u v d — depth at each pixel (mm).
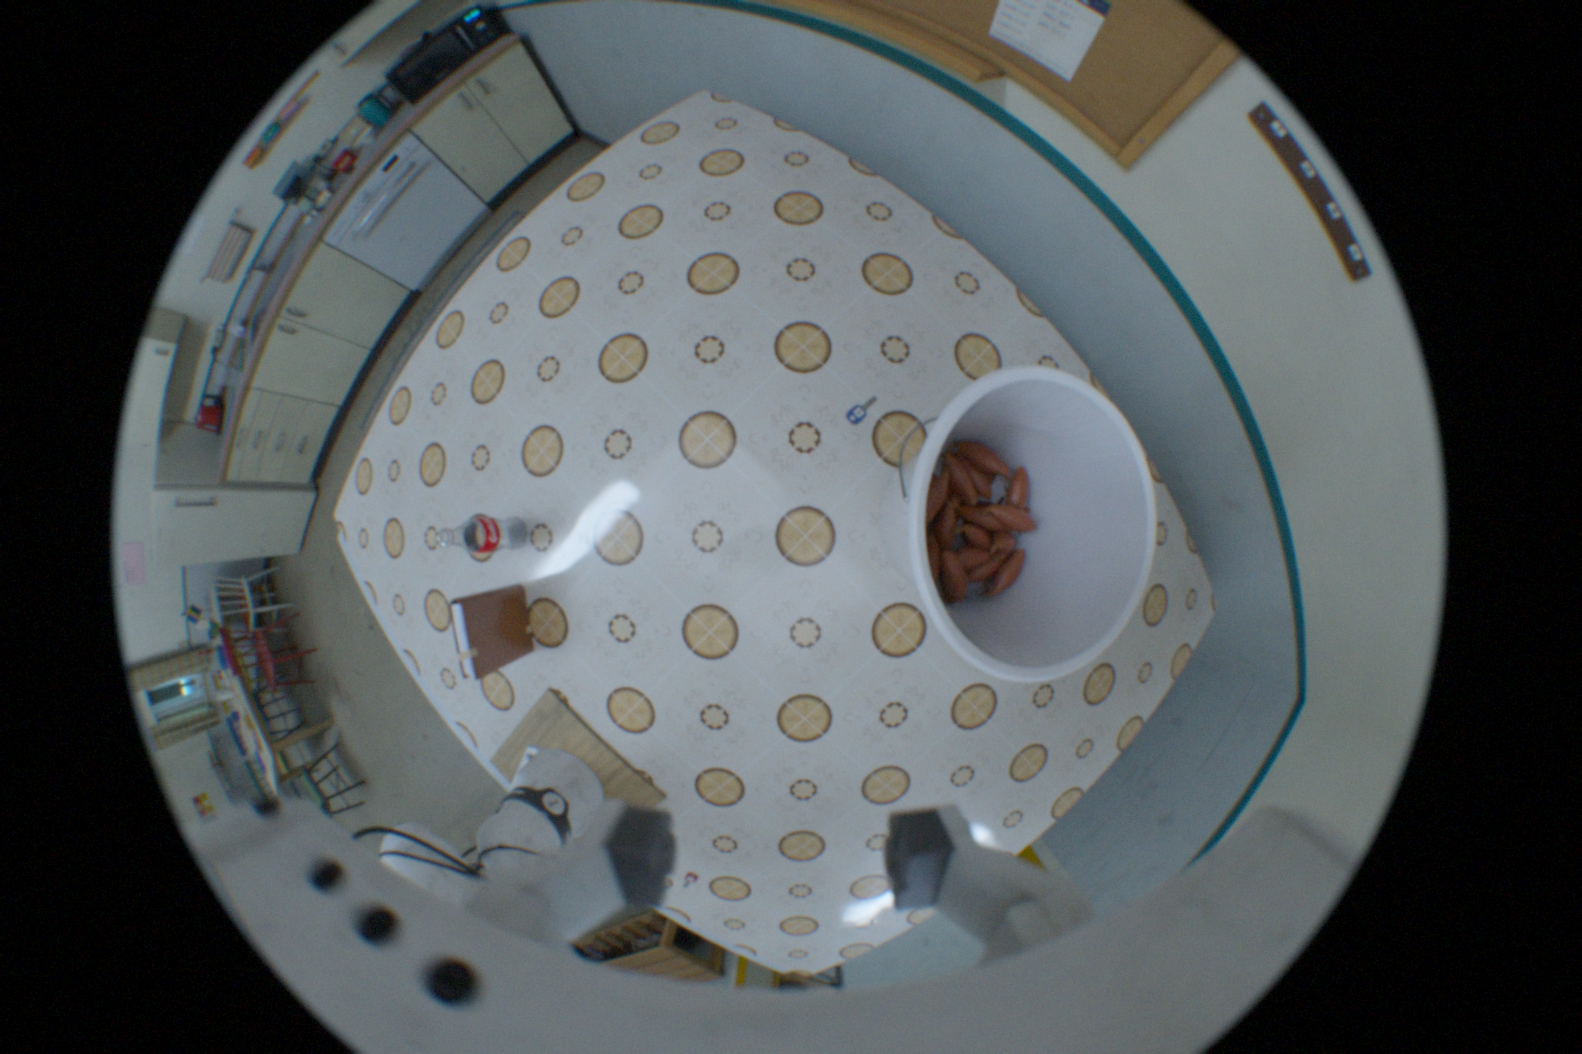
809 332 555
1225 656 680
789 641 574
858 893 594
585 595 580
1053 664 309
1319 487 232
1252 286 205
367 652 1535
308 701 1600
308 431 1198
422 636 594
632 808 71
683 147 542
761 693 579
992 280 542
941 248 542
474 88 628
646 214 551
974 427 455
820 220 545
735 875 597
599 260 556
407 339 1450
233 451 677
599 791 577
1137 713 566
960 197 568
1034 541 500
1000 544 464
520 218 1409
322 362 1057
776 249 550
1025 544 519
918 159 550
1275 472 331
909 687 573
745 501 568
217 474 604
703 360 561
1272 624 451
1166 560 552
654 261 555
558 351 565
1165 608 556
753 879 597
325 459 1471
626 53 599
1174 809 565
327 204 532
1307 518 281
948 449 488
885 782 581
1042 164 370
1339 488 184
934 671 571
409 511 584
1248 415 342
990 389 299
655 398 565
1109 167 280
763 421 562
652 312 559
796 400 560
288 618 1435
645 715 585
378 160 568
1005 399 352
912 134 498
